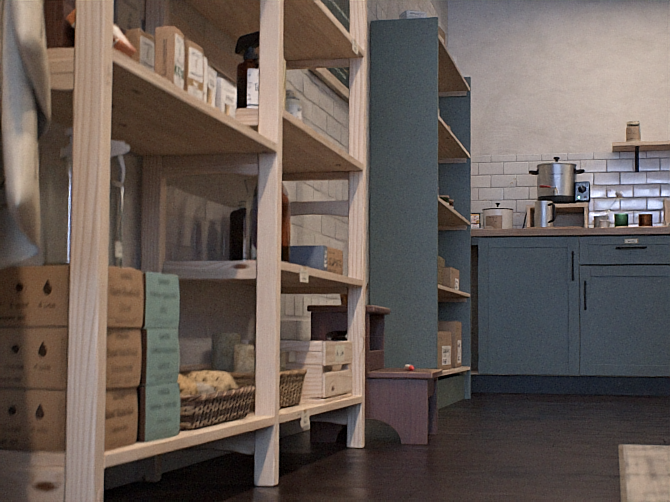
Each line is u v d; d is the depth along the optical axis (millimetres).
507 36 7134
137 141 2289
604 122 6965
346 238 4427
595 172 6950
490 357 6416
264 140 2320
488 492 2308
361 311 3217
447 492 2303
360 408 3199
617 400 5755
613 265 6293
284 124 2537
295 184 3723
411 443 3328
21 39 1221
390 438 3513
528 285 6395
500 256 6441
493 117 7120
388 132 4834
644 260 6256
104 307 1583
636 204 6882
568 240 6355
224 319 3032
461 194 5889
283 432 3526
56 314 1626
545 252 6386
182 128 2141
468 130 5902
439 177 5920
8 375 1638
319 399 2835
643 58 6937
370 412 3353
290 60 3311
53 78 1611
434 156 4783
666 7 6927
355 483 2433
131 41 1912
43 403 1621
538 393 6407
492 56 7147
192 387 2038
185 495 2231
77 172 1583
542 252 6390
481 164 7109
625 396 6157
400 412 3339
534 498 2227
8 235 1388
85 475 1551
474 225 6843
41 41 1261
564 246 6358
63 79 1607
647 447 3233
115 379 1652
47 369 1623
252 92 2530
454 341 5434
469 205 5875
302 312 3789
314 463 2808
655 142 6677
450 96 5927
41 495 1573
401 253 4787
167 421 1838
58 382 1618
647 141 6688
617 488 2384
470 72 7171
